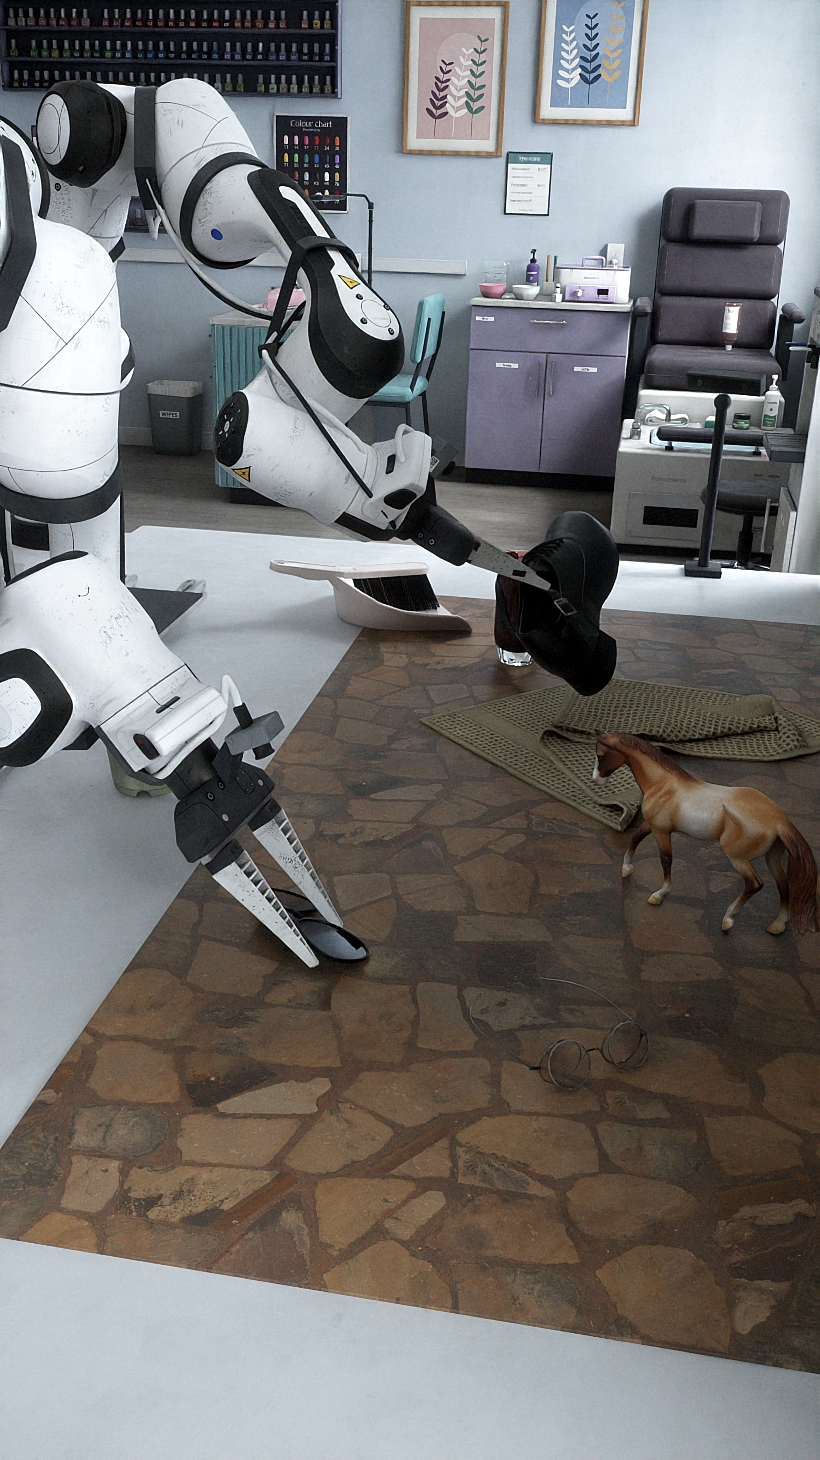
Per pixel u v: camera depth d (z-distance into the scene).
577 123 5.818
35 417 0.938
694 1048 0.981
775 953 1.106
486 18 5.736
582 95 5.783
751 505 4.291
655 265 6.003
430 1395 0.697
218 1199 0.823
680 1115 0.909
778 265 5.732
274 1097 0.915
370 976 1.058
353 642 1.819
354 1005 1.020
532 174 5.944
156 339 6.551
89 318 0.931
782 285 5.938
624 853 1.265
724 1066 0.962
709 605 2.037
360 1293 0.756
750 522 4.461
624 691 1.609
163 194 1.334
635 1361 0.721
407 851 1.256
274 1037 0.979
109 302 0.946
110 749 1.035
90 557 1.024
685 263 5.785
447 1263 0.779
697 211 5.675
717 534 4.927
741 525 4.898
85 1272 0.769
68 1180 0.834
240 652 1.776
